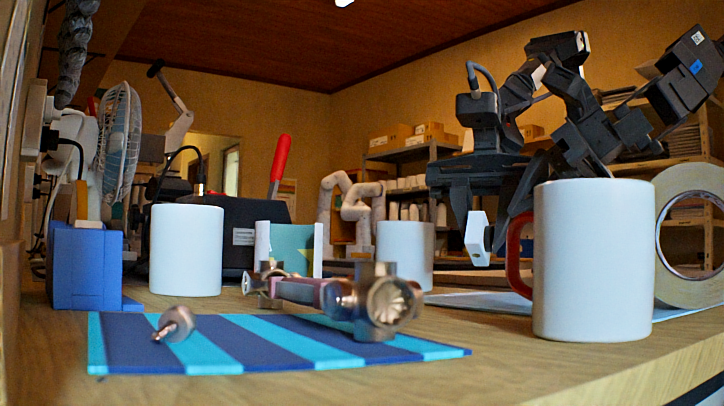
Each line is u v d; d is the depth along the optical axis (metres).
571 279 0.304
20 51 0.360
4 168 0.333
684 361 0.260
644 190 0.301
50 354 0.216
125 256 1.075
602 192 0.299
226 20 4.147
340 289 0.278
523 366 0.242
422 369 0.240
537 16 3.749
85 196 0.438
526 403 0.179
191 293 0.555
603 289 0.294
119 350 0.225
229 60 5.108
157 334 0.231
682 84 0.492
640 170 2.803
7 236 0.500
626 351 0.265
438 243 4.127
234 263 0.791
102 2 1.162
